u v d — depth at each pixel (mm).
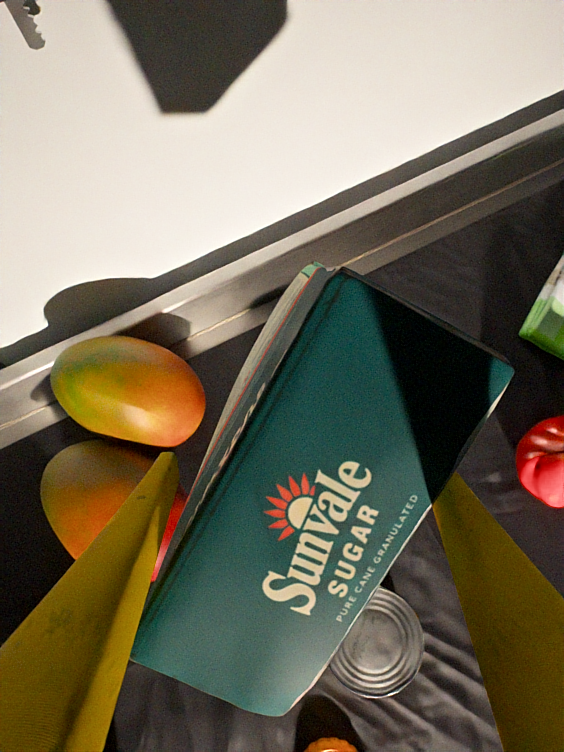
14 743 69
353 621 114
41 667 79
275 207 541
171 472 128
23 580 544
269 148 460
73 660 80
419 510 109
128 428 479
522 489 553
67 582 94
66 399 467
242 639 114
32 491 568
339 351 102
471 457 563
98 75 331
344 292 100
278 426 104
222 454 140
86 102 343
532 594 90
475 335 599
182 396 498
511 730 79
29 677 77
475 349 102
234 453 107
